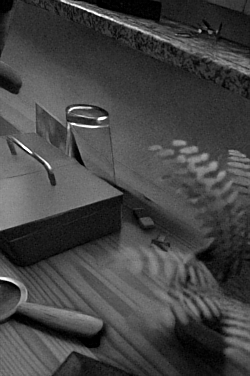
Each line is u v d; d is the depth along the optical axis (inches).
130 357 12.88
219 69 12.84
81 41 18.94
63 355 12.37
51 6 17.26
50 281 14.81
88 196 14.86
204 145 17.41
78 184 15.41
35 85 26.05
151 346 13.44
